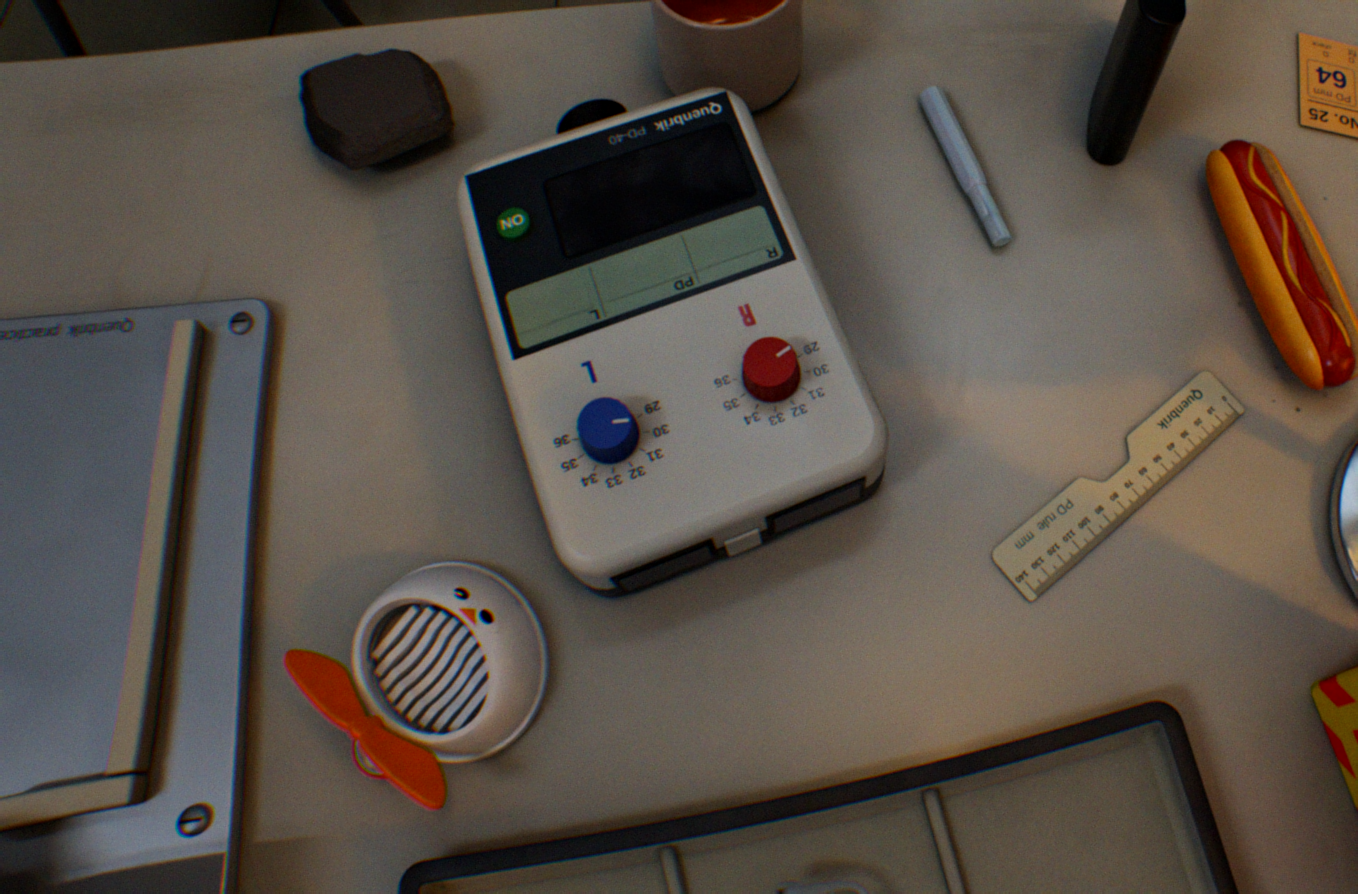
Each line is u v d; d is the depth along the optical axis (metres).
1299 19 0.707
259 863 0.359
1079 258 0.585
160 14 1.348
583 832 0.400
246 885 0.354
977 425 0.528
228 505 0.417
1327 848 0.457
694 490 0.430
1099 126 0.596
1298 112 0.667
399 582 0.410
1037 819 0.437
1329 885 0.448
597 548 0.410
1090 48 0.658
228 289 0.474
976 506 0.508
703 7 0.606
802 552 0.481
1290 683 0.494
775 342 0.452
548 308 0.453
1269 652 0.500
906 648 0.469
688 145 0.507
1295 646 0.503
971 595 0.487
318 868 0.364
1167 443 0.541
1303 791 0.469
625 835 0.385
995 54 0.642
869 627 0.471
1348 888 0.448
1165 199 0.615
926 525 0.499
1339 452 0.559
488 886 0.374
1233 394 0.564
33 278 0.450
